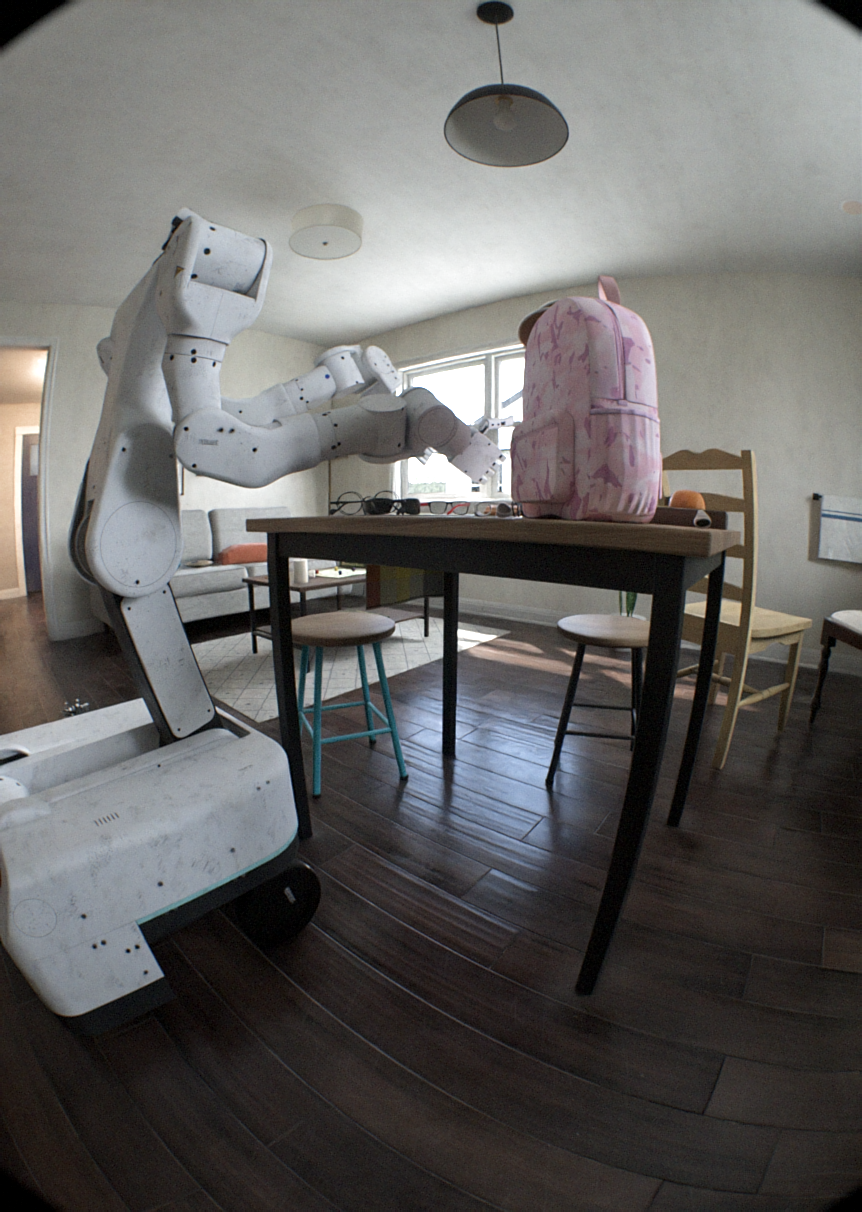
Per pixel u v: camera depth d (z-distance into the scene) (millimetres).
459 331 3455
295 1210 223
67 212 1289
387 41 768
